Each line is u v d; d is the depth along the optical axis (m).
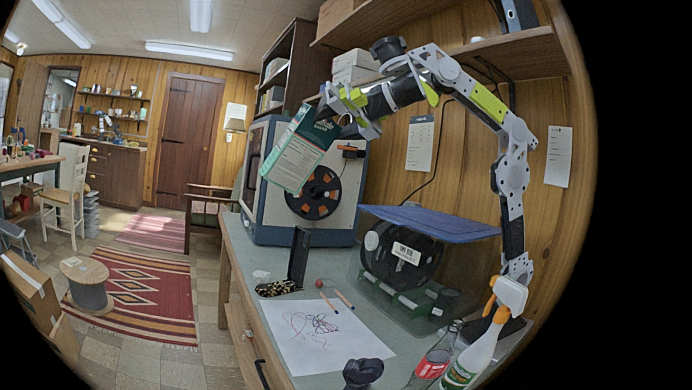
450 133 0.866
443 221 0.624
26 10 1.423
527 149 0.405
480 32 0.715
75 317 0.948
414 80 0.469
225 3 2.214
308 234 0.723
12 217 1.284
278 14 2.366
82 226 2.118
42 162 1.727
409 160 1.068
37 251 1.382
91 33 2.779
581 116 0.308
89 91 3.621
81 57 3.641
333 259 1.008
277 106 1.890
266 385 0.388
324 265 0.936
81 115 3.711
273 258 0.950
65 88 6.157
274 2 2.141
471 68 0.594
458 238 0.455
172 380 0.831
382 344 0.448
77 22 2.329
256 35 2.937
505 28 0.579
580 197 0.293
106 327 1.036
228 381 0.954
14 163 1.221
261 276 0.730
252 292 0.667
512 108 0.584
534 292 0.370
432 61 0.459
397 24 1.125
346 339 0.476
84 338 0.809
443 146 0.895
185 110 4.254
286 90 1.719
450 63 0.443
